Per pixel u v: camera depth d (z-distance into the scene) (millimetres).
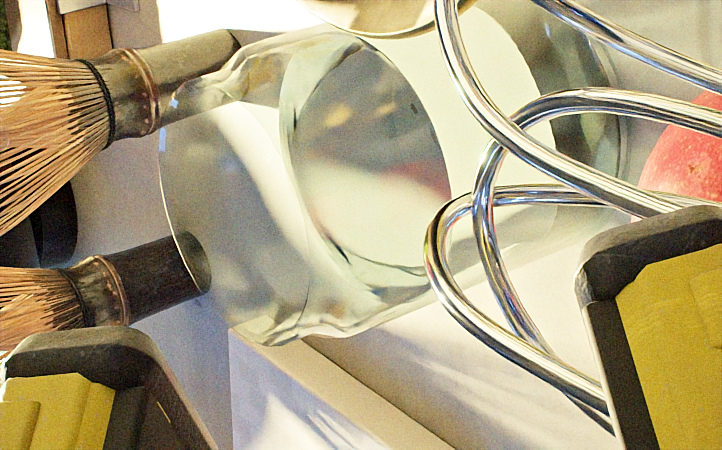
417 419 507
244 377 554
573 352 438
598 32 186
